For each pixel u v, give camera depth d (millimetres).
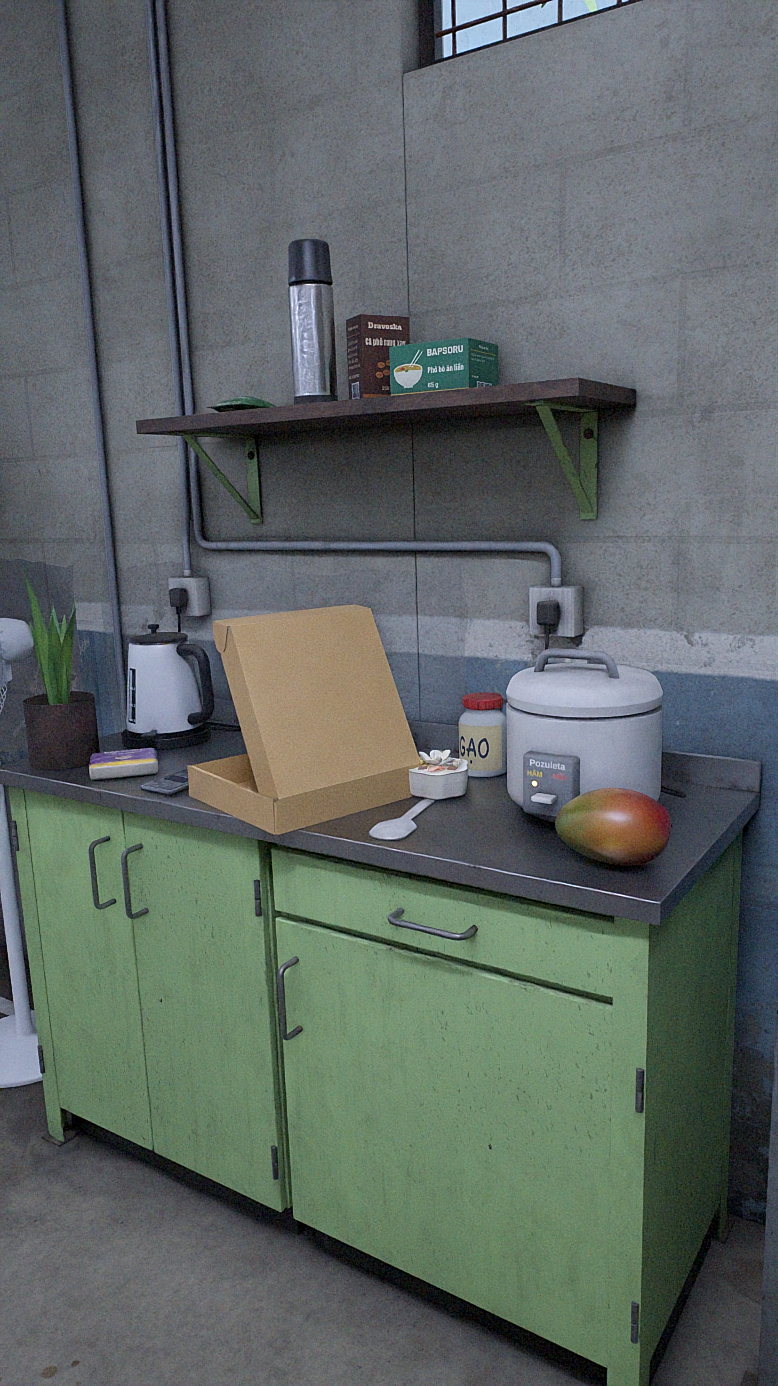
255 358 1967
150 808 1624
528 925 1289
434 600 1844
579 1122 1303
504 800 1559
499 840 1380
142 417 2167
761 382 1462
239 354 1987
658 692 1396
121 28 1996
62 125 2134
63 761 1816
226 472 2064
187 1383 1445
